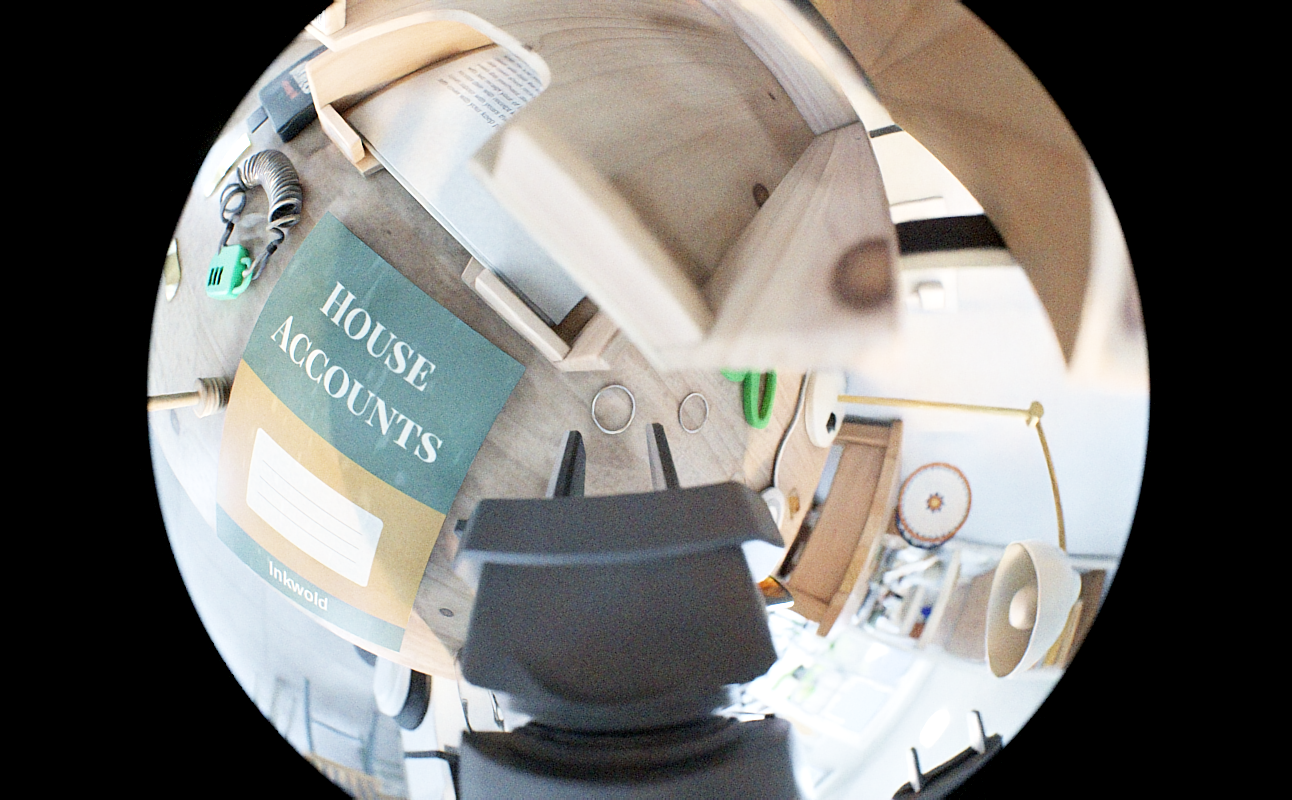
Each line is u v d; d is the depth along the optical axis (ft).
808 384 1.125
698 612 0.184
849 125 0.451
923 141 0.174
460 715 0.454
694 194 0.261
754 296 0.190
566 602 0.192
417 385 0.338
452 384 0.372
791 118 0.464
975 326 0.712
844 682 11.127
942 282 0.716
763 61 0.418
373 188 0.261
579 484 0.419
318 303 0.217
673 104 0.237
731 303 0.206
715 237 0.281
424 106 0.235
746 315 0.182
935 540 1.033
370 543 0.276
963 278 0.634
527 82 0.341
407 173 0.267
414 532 0.329
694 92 0.257
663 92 0.227
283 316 0.172
